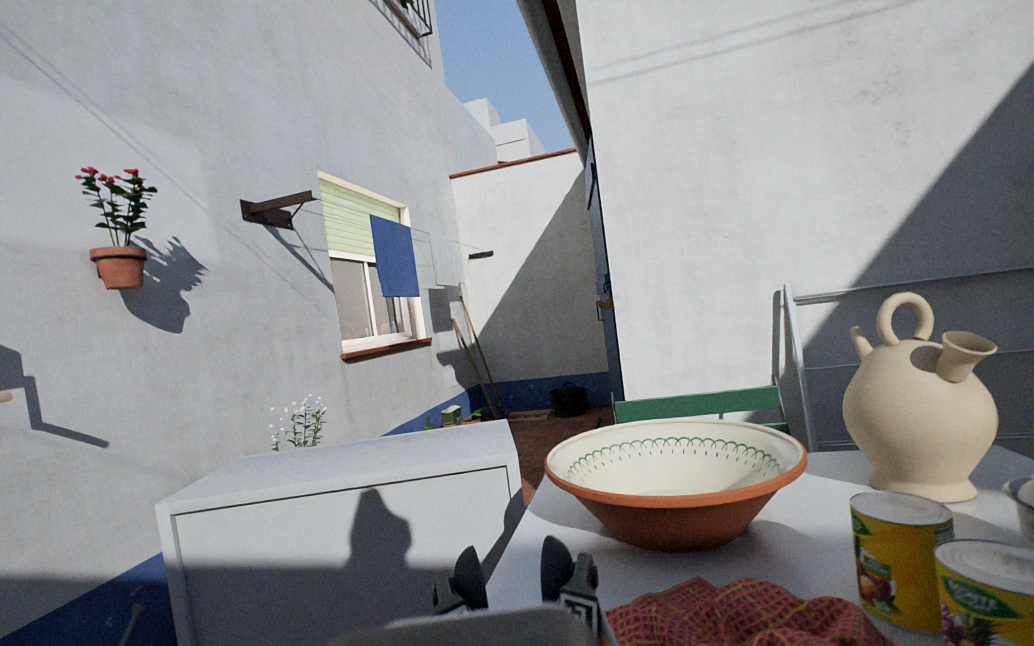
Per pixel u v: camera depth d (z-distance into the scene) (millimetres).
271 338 2369
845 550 566
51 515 1435
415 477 1008
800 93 1368
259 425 2232
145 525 1686
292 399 2462
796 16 1355
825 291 1357
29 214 1469
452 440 1193
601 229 2761
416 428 3732
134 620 1510
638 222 1515
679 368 1518
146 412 1734
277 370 2383
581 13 1508
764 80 1389
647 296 1526
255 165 2394
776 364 1442
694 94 1441
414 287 3255
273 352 2371
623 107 1498
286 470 1109
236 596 1009
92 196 1643
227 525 1002
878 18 1306
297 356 2535
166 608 1724
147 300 1785
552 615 81
